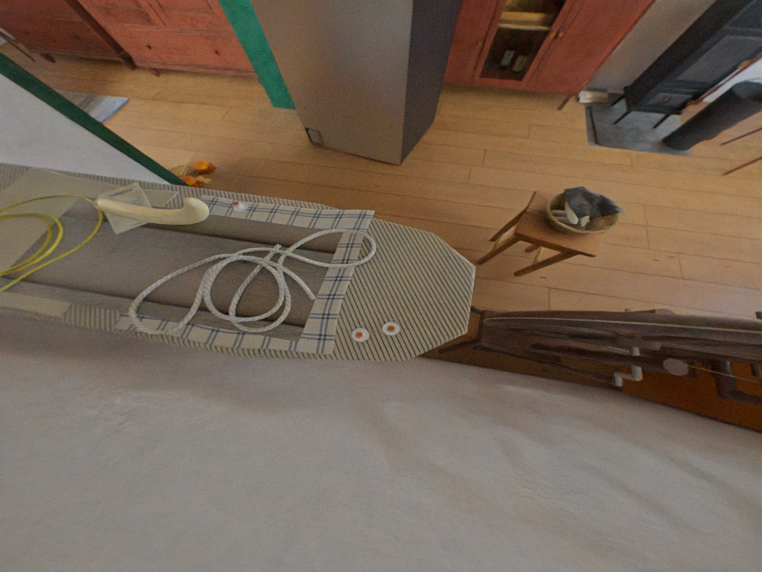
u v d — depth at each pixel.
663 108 1.495
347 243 0.338
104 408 0.221
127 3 1.433
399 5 0.755
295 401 0.313
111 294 0.306
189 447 0.185
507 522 0.161
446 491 0.183
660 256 1.251
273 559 0.113
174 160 1.544
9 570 0.093
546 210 0.751
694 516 0.202
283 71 1.125
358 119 1.252
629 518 0.186
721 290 1.175
